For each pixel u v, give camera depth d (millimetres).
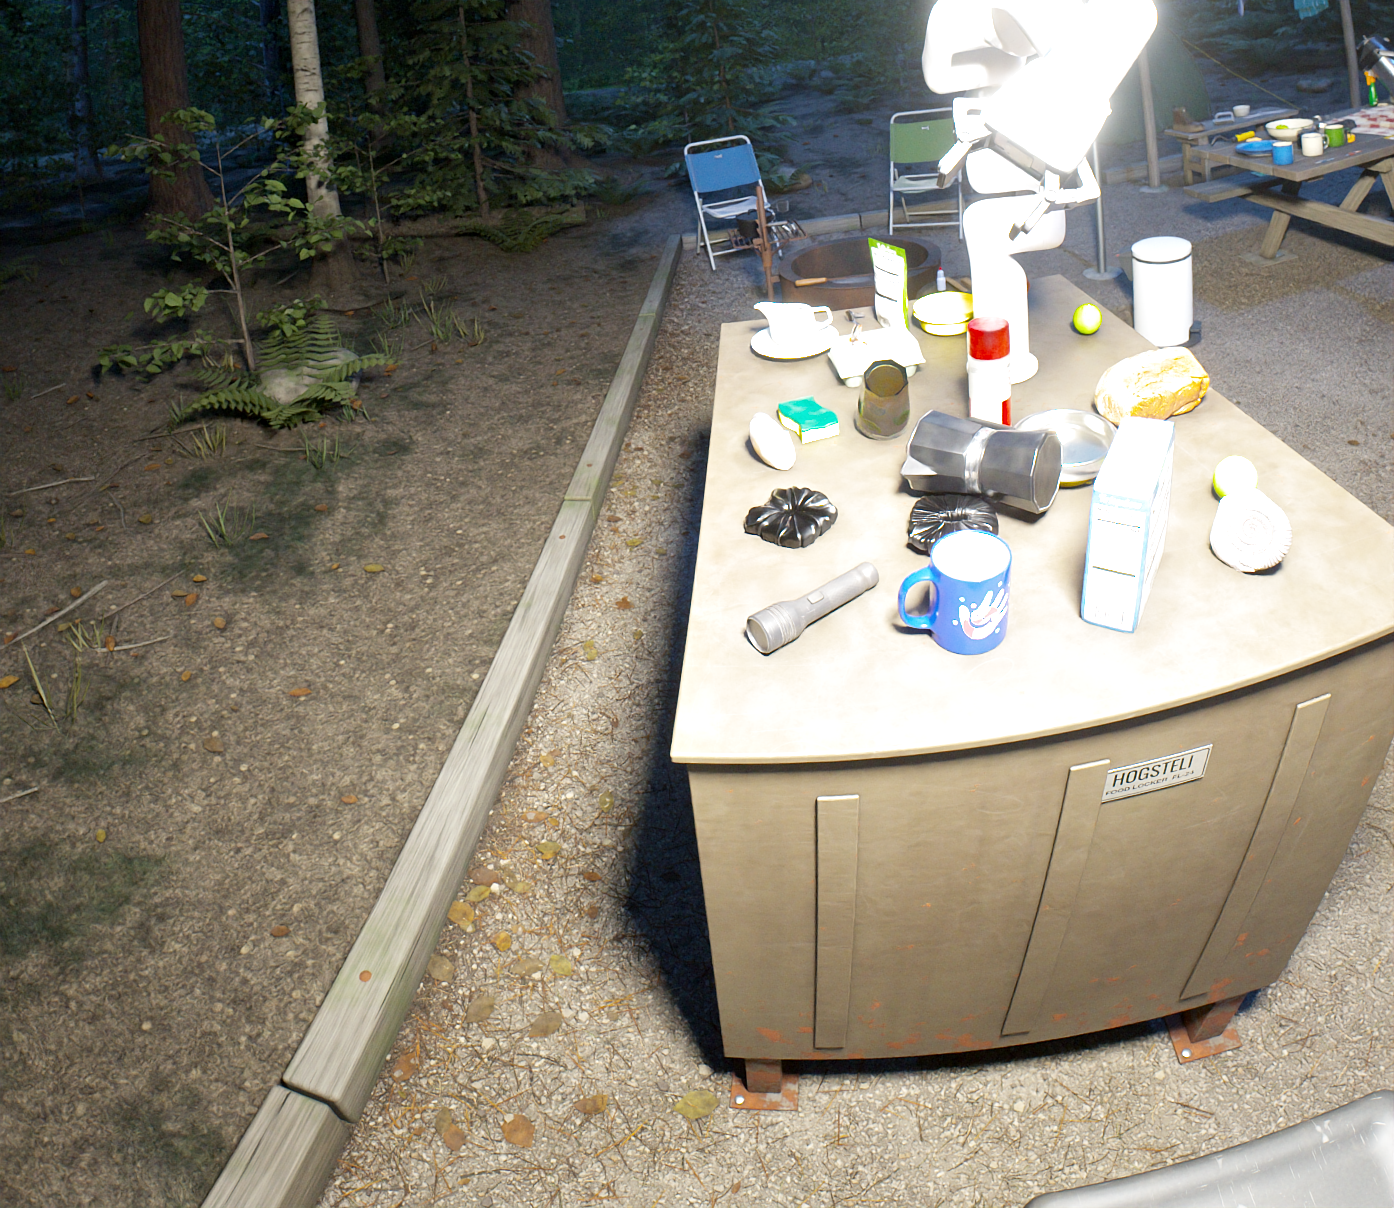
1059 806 369
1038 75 597
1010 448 676
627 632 1533
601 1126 353
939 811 397
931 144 4773
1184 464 645
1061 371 973
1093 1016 295
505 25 6337
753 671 537
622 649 1468
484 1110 379
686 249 5449
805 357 1277
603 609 1636
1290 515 487
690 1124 345
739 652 567
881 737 422
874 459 880
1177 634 416
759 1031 390
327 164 4960
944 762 404
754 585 669
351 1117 344
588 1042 492
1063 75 587
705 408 2817
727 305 4064
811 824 422
